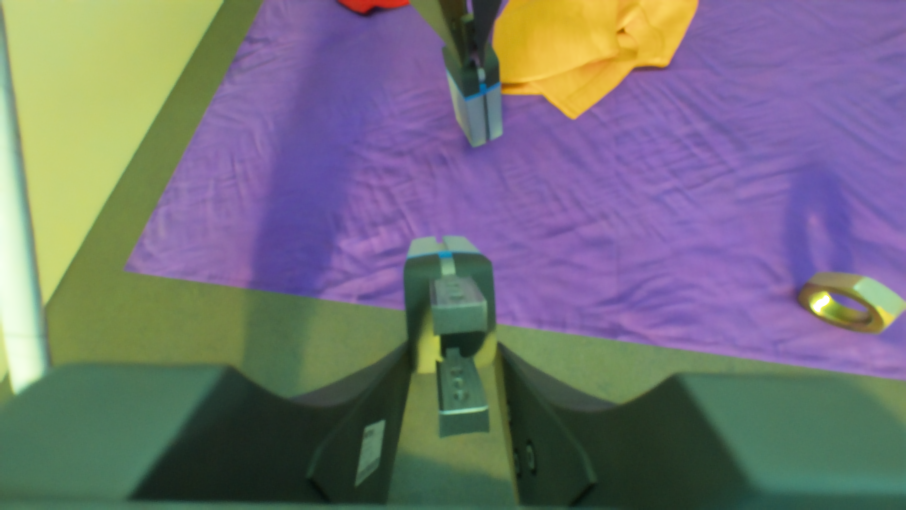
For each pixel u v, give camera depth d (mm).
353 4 464
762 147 290
